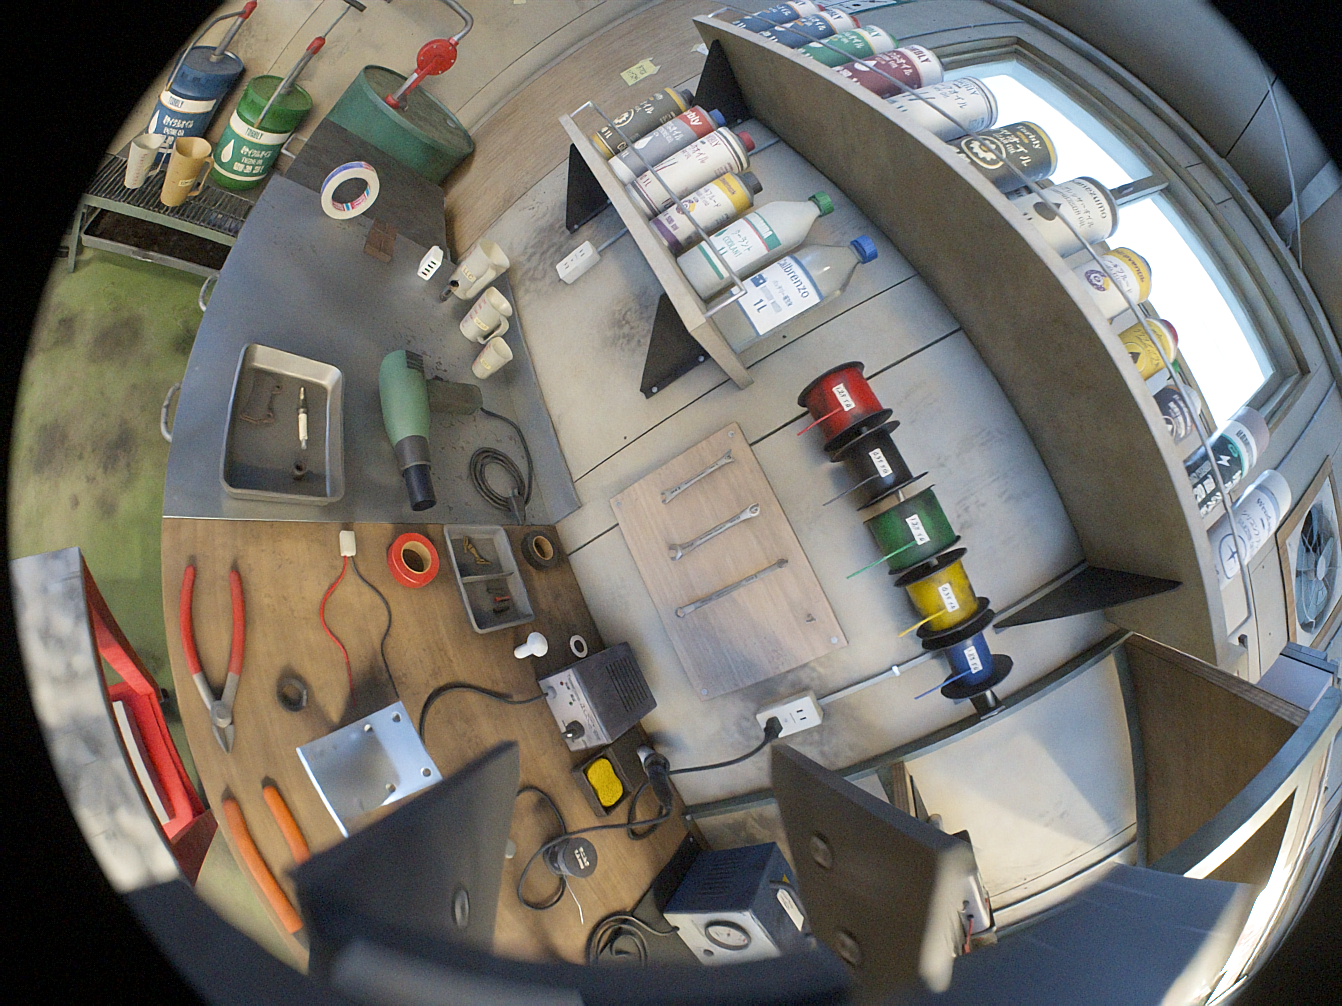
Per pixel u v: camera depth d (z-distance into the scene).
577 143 0.484
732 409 0.590
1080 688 0.403
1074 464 0.363
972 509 0.477
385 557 0.369
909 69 0.308
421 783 0.252
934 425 0.496
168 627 0.113
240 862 0.079
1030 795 0.412
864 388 0.428
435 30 0.515
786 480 0.564
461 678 0.390
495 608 0.478
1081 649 0.408
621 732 0.464
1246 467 0.188
